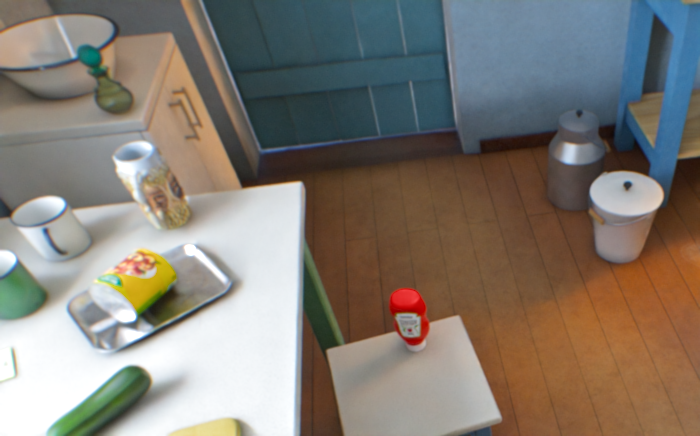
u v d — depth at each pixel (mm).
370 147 2649
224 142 2354
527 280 2122
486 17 2197
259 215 1132
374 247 2234
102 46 1437
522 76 2399
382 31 2344
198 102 1838
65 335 946
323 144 2665
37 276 1030
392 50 2406
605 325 1988
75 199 1540
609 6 2258
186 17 2000
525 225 2311
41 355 921
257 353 922
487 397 1252
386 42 2378
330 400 1803
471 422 1214
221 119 2283
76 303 976
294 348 928
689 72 1949
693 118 2369
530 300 2060
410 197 2423
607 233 2067
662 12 2000
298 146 2655
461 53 2279
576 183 2262
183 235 1096
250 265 1046
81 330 932
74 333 948
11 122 1416
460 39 2238
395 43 2388
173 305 985
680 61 1913
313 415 1769
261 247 1075
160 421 845
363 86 2474
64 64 1387
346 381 1279
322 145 2660
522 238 2263
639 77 2373
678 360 1894
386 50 2402
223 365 907
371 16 2294
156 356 919
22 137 1397
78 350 927
